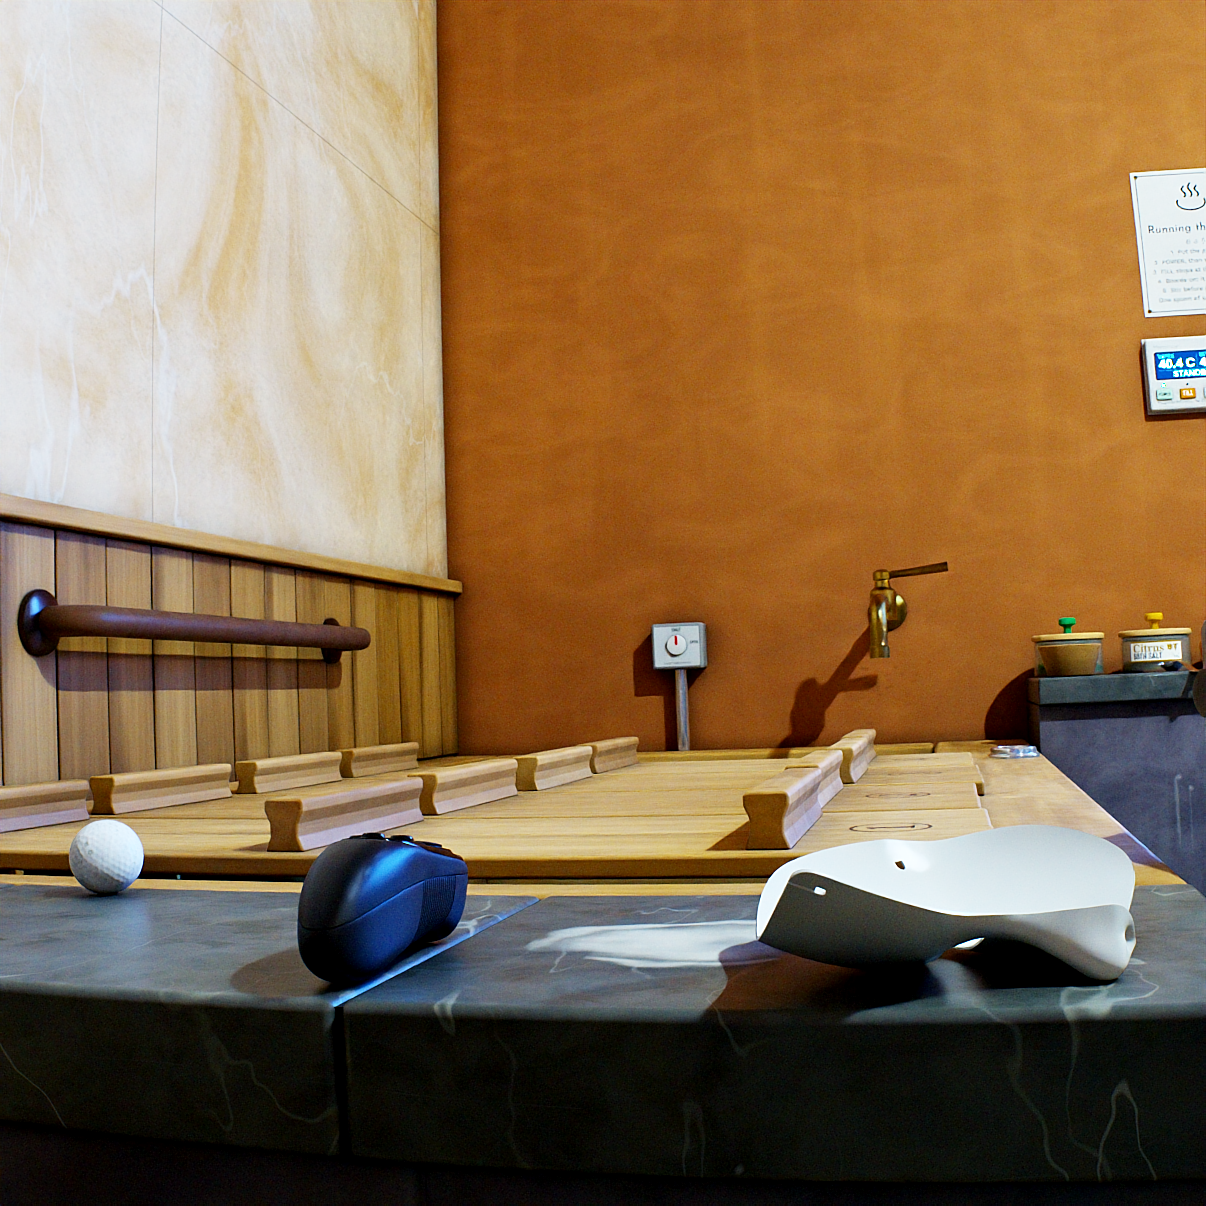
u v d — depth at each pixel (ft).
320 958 1.639
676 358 8.203
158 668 5.226
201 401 5.710
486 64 8.607
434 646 8.101
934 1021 1.445
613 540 8.239
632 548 8.209
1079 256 7.653
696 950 1.866
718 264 8.169
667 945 1.902
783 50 8.138
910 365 7.863
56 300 4.732
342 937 1.644
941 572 7.763
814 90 8.079
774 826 2.595
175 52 5.549
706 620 8.078
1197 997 1.409
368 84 7.579
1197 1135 1.367
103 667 4.868
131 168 5.220
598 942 1.946
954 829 2.783
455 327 8.557
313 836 2.892
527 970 1.771
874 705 7.817
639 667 8.161
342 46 7.240
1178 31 7.560
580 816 3.485
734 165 8.176
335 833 2.993
